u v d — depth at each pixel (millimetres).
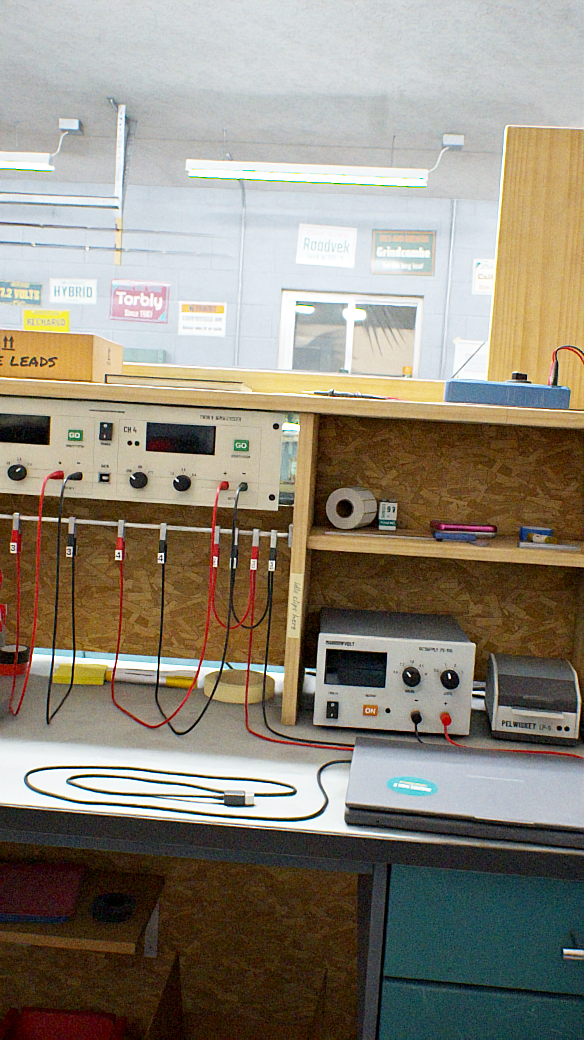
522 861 975
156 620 1532
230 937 1641
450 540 1349
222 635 1526
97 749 1185
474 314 5900
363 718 1299
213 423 1288
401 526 1490
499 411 1248
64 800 1024
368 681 1292
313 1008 1643
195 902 1640
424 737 1307
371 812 1000
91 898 1546
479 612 1494
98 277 6040
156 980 1658
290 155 5111
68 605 1539
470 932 1017
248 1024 1555
